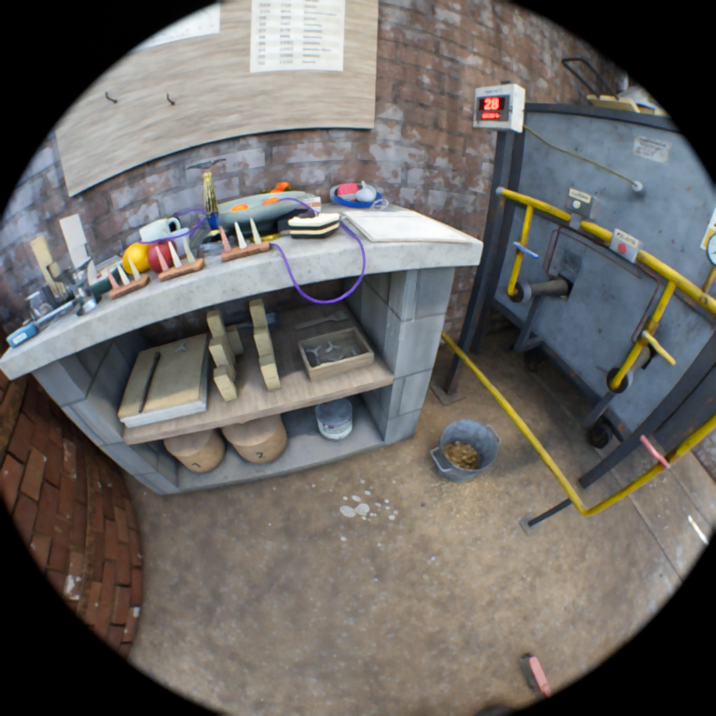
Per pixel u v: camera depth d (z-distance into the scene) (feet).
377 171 2.702
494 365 4.885
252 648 1.367
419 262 1.659
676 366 1.411
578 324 2.735
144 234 1.407
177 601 1.577
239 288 1.337
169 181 1.843
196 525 2.450
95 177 1.265
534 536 2.405
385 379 2.623
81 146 0.942
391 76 1.796
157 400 1.988
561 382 4.529
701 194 0.668
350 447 3.406
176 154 1.675
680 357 1.353
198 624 1.431
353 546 2.529
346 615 1.846
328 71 1.565
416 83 1.915
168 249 1.226
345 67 1.568
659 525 1.828
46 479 1.002
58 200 1.145
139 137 1.281
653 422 1.717
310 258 1.391
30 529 0.582
